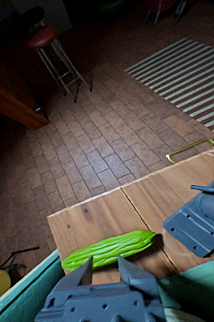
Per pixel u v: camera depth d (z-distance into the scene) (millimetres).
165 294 162
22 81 1501
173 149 935
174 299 158
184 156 897
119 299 69
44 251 922
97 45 1701
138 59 1387
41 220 1015
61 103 1469
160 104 1104
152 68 1274
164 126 1020
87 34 1877
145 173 927
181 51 1251
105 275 190
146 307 67
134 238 174
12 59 2280
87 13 2128
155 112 1089
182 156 901
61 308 71
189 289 158
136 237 174
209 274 159
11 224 1075
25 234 1009
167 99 1098
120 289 77
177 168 217
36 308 198
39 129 1410
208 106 975
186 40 1287
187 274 164
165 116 1050
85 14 2135
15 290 204
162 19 1525
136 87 1248
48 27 844
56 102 1501
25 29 2641
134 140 1047
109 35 1709
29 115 1186
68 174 1100
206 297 152
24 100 1135
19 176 1243
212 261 163
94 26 1907
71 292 77
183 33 1342
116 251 168
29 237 991
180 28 1383
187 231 175
